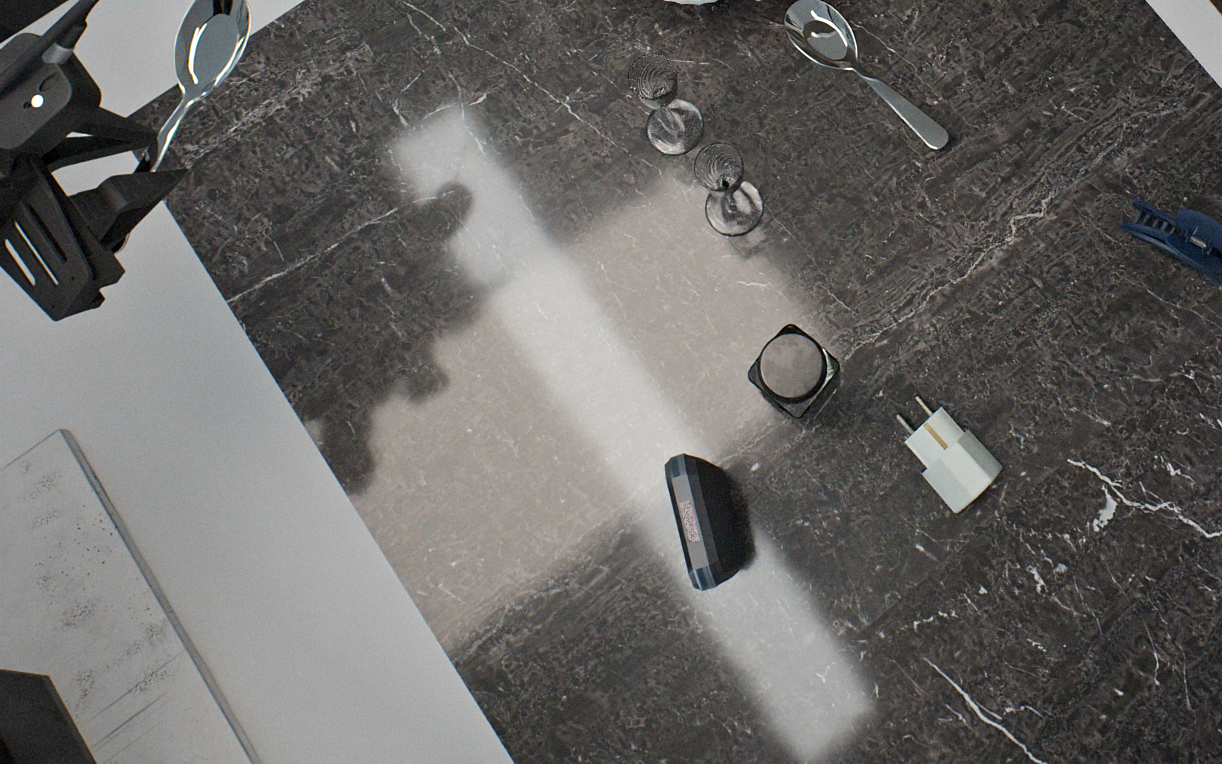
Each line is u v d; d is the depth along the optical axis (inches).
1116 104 47.46
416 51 47.50
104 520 42.45
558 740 41.33
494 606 42.38
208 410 43.98
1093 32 48.20
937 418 42.95
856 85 47.47
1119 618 42.64
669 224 45.93
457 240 45.63
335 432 43.78
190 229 45.56
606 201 46.11
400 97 47.02
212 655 41.89
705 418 44.13
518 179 46.27
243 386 44.22
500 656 41.97
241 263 45.27
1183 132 47.21
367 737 41.32
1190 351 45.06
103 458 43.49
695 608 42.48
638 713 41.58
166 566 42.60
